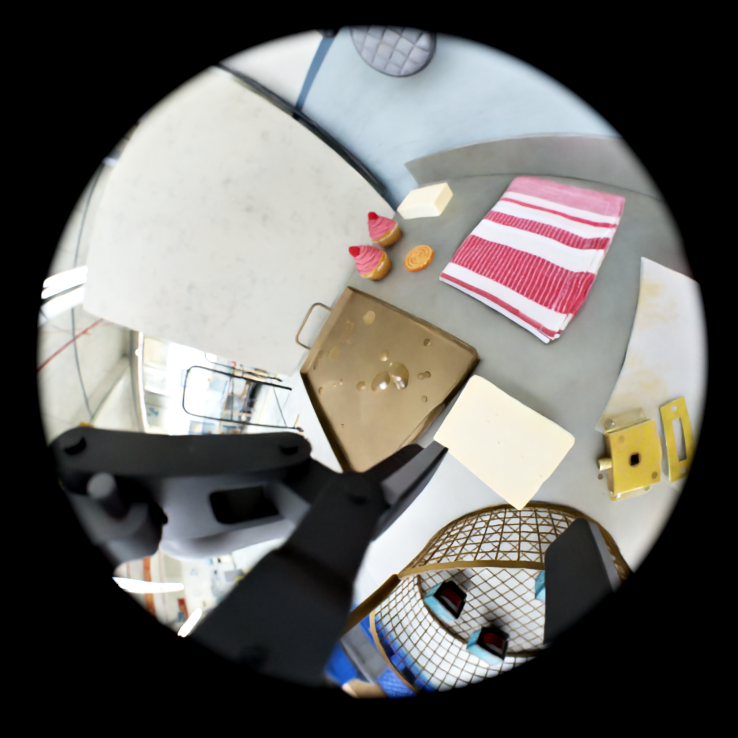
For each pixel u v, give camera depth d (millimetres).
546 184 113
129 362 1801
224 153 179
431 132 190
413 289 259
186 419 3309
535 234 134
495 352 159
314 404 330
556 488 86
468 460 125
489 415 125
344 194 387
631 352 62
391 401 229
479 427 128
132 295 215
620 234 62
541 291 125
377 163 358
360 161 374
